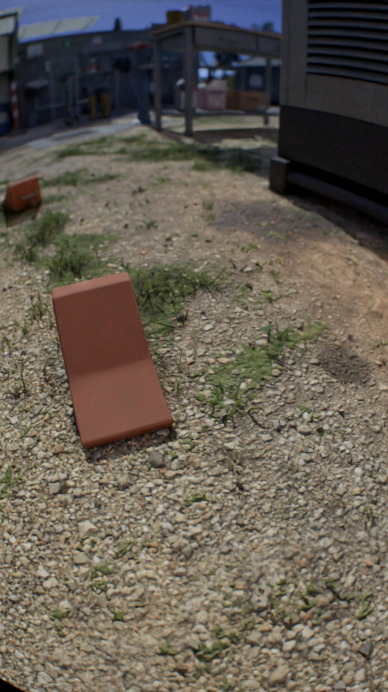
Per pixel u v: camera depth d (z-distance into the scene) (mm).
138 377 426
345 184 1231
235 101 2299
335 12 593
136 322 450
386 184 786
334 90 760
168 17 1674
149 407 406
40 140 2724
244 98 2263
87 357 424
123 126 2818
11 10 2802
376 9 513
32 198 1037
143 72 2593
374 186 821
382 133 718
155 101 2176
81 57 4945
